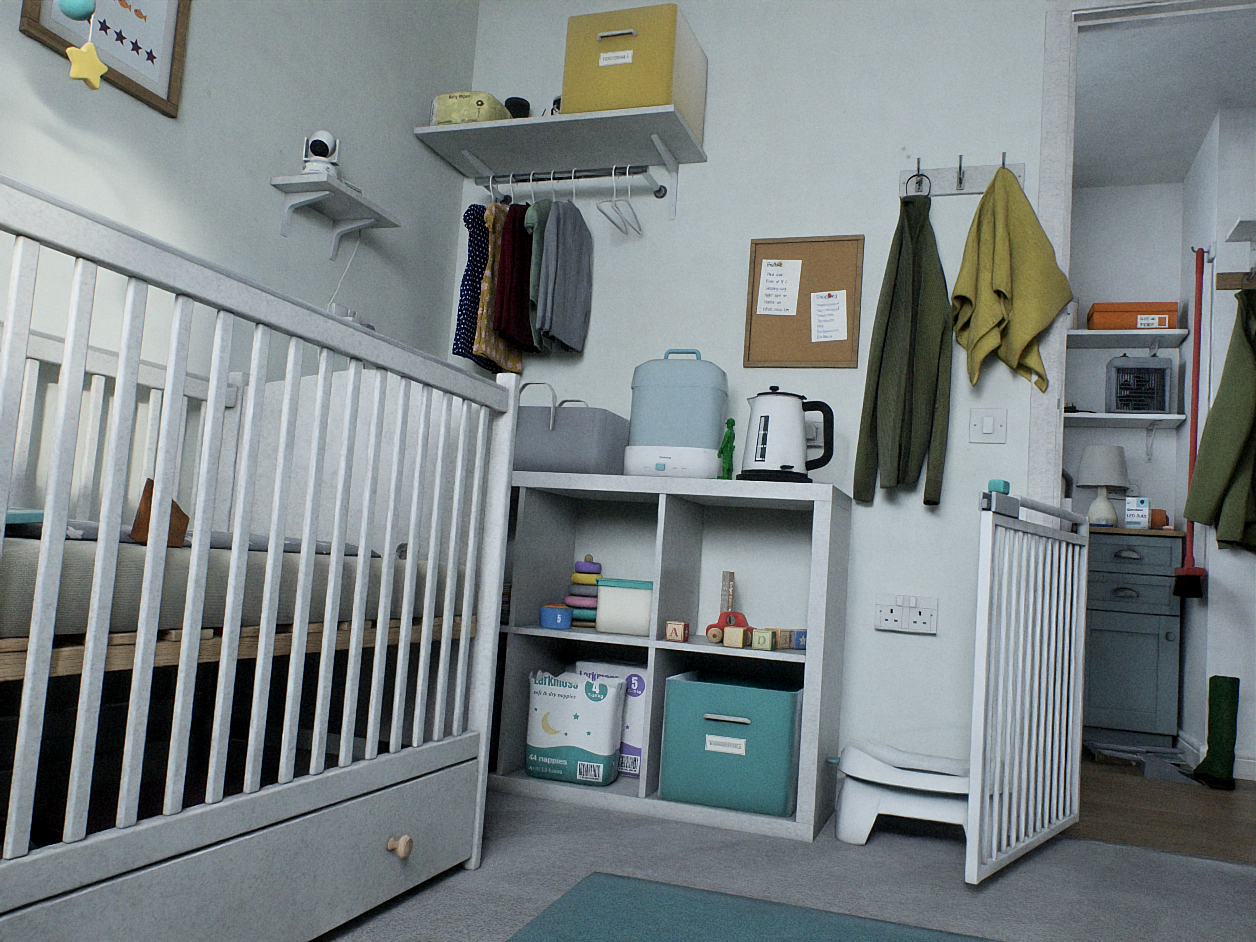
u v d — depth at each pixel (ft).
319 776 4.515
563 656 8.959
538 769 7.890
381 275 8.717
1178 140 12.712
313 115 7.772
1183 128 12.382
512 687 8.007
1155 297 13.938
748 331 8.787
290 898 4.332
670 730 7.529
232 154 6.972
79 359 3.258
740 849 6.757
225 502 6.747
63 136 5.713
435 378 5.305
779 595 8.518
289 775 4.339
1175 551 12.586
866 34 8.769
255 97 7.163
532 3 9.929
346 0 8.102
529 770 7.921
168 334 6.497
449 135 8.960
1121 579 12.756
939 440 7.810
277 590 4.217
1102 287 14.178
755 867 6.369
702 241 9.077
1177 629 12.490
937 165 8.448
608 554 9.068
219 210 6.877
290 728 4.333
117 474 3.419
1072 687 7.805
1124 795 9.594
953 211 8.365
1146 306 13.279
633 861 6.307
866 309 8.522
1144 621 12.621
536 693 7.952
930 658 8.063
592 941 4.843
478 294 9.068
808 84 8.898
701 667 8.677
